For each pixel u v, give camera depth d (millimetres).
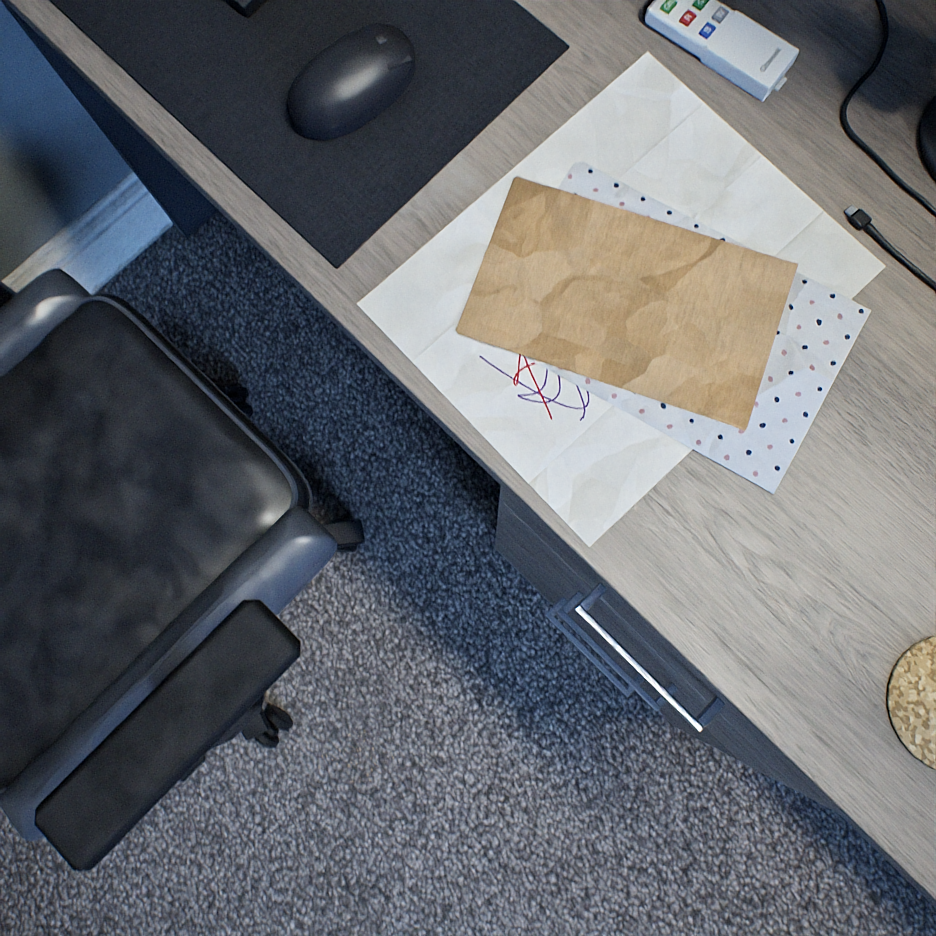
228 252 1461
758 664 592
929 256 649
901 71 680
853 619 597
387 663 1319
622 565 608
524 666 1314
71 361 919
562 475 621
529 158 672
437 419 637
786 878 1247
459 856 1262
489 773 1284
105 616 864
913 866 565
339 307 651
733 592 602
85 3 705
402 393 1405
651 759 1283
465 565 1347
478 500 1367
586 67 687
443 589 1340
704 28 670
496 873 1256
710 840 1259
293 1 702
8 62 1038
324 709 1307
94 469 897
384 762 1290
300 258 660
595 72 686
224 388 1326
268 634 693
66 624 861
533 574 1126
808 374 631
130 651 860
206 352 1426
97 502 889
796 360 633
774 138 671
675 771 1279
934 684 583
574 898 1247
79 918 1256
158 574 871
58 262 1331
